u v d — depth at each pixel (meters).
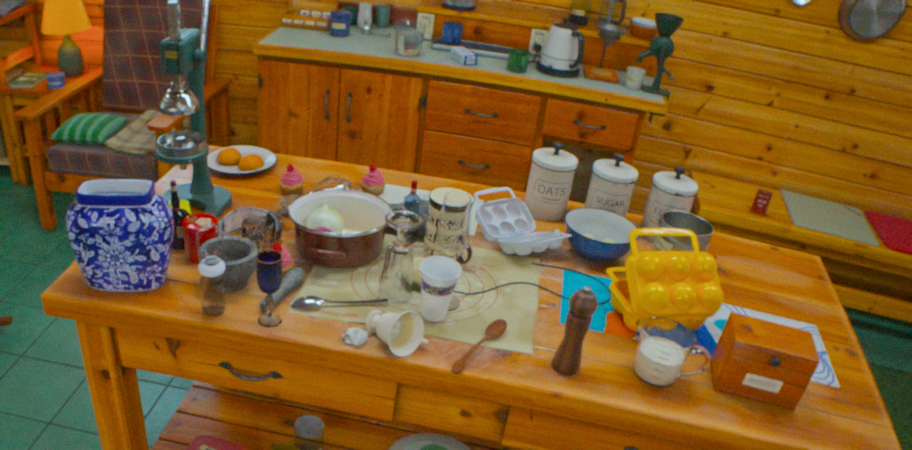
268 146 3.386
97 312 1.612
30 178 4.103
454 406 1.597
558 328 1.591
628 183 1.817
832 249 3.043
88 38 3.799
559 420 1.519
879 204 3.249
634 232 1.550
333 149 3.315
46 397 2.751
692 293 1.488
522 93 2.936
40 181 3.465
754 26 2.934
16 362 2.897
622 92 2.827
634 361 1.520
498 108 2.994
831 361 1.563
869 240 3.015
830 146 3.156
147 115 3.524
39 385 2.799
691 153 3.389
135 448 1.981
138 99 3.642
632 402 1.425
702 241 1.660
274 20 3.511
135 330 1.618
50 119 3.415
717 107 3.210
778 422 1.402
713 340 1.589
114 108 3.794
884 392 2.967
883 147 3.080
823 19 2.829
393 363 1.494
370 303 1.610
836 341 1.622
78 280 1.667
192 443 2.190
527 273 1.746
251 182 2.044
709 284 1.505
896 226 3.141
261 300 1.623
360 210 1.804
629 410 1.413
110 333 1.709
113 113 3.705
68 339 3.008
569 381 1.463
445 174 3.255
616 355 1.531
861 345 3.227
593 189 1.870
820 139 3.151
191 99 1.674
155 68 3.540
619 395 1.439
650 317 1.522
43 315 3.126
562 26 2.805
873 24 2.736
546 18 3.098
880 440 1.378
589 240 1.730
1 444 2.568
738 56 3.036
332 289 1.661
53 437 2.601
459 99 3.014
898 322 3.400
